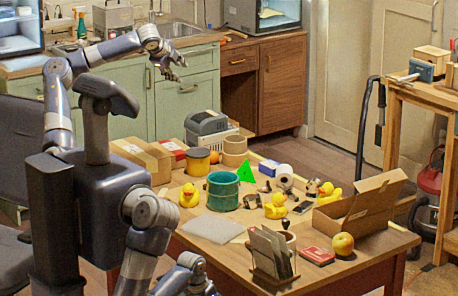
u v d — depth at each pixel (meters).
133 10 4.916
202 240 2.713
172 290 2.335
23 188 3.534
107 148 2.395
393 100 4.248
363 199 2.601
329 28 5.584
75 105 4.627
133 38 2.817
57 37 4.983
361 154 4.339
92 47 2.818
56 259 2.301
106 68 4.689
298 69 5.671
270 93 5.578
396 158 4.352
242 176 3.149
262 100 5.555
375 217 2.724
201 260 2.415
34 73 4.432
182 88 4.966
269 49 5.499
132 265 2.218
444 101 3.919
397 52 5.057
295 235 2.638
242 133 5.612
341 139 5.623
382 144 4.361
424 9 4.823
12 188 3.562
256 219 2.850
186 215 2.884
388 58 5.126
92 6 4.941
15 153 3.535
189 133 3.388
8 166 3.559
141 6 5.394
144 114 4.891
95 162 2.379
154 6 5.445
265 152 5.606
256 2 5.412
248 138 5.843
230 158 3.261
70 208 2.297
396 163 4.360
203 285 2.441
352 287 2.618
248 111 5.635
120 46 2.807
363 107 4.277
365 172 5.268
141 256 2.218
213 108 5.148
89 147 2.373
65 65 2.781
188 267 2.399
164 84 4.920
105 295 3.933
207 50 5.045
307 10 5.643
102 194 2.266
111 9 4.836
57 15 5.083
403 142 5.111
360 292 2.646
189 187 2.935
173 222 2.265
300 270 2.520
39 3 4.594
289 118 5.715
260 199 2.912
